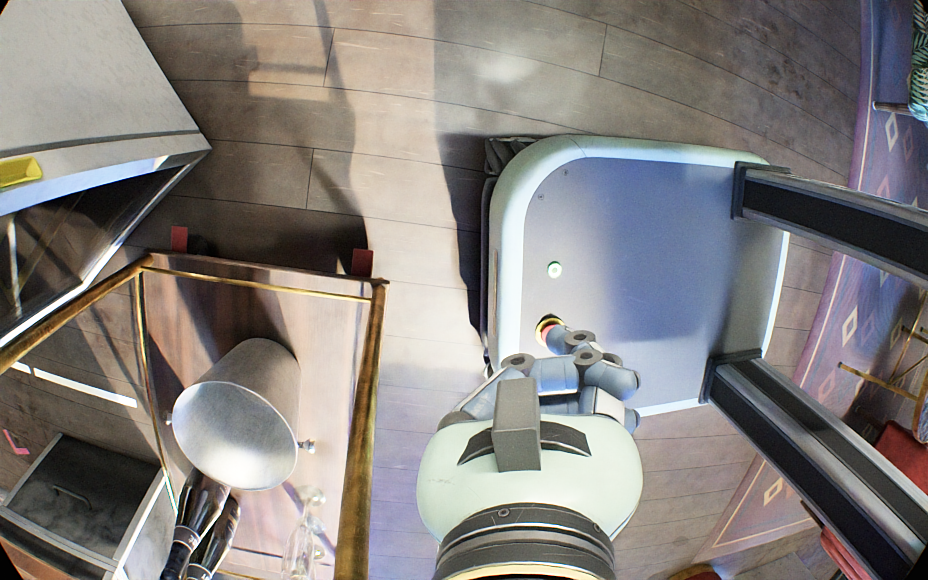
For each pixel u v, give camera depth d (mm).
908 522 302
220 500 711
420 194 885
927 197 1066
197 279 690
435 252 922
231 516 790
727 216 690
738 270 723
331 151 839
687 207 676
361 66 797
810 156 959
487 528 124
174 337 714
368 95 816
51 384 893
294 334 740
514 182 649
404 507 1114
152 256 667
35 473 755
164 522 945
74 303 443
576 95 859
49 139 341
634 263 693
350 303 735
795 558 1554
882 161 991
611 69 849
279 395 597
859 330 1170
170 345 717
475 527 127
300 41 765
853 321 1151
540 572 105
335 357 760
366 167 856
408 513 1123
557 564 108
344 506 287
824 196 477
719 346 766
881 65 893
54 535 624
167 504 981
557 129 876
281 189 847
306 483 835
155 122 611
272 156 826
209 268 688
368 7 762
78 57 444
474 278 948
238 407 729
